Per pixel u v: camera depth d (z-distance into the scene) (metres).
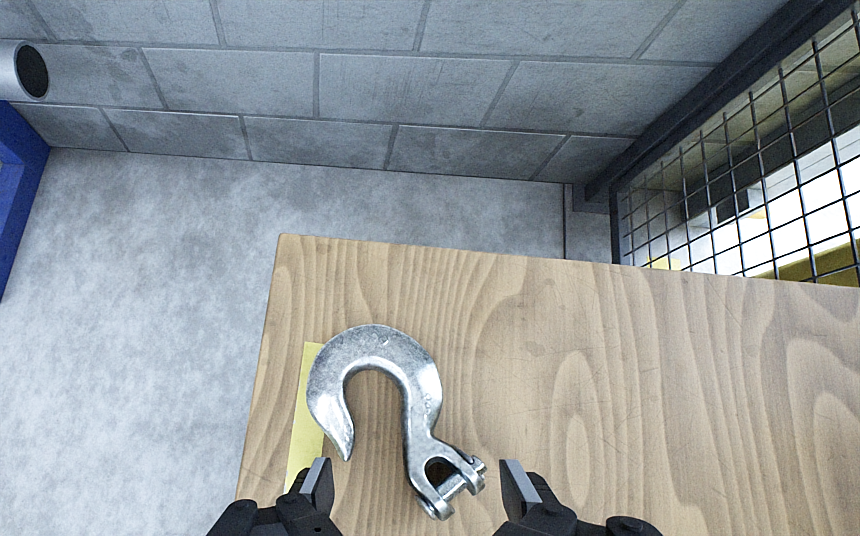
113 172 1.371
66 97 1.172
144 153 1.377
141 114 1.192
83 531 1.090
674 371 0.257
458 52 0.858
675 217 1.145
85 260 1.297
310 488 0.173
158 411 1.152
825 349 0.252
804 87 0.818
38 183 1.382
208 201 1.307
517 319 0.275
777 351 0.254
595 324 0.269
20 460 1.156
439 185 1.241
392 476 0.258
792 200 1.125
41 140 1.371
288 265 0.301
